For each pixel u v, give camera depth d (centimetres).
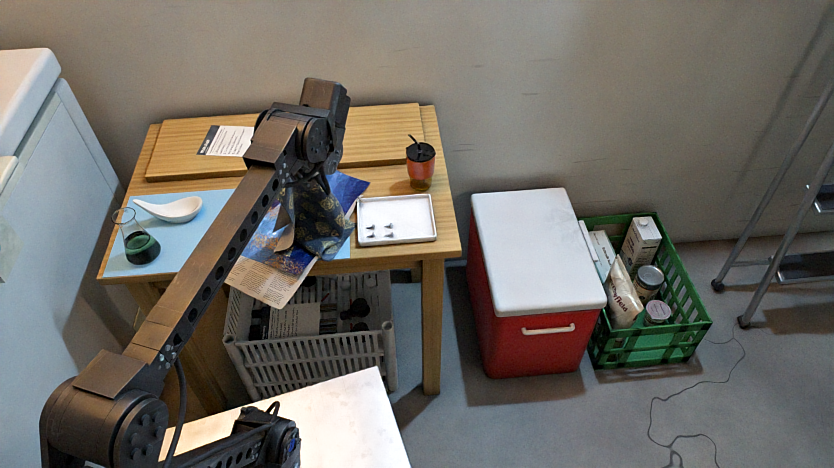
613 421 151.6
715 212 182.8
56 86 118.5
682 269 160.5
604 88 143.8
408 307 176.6
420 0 122.6
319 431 104.2
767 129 158.8
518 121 148.9
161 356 54.3
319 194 104.2
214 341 169.3
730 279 182.2
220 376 161.7
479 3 124.4
